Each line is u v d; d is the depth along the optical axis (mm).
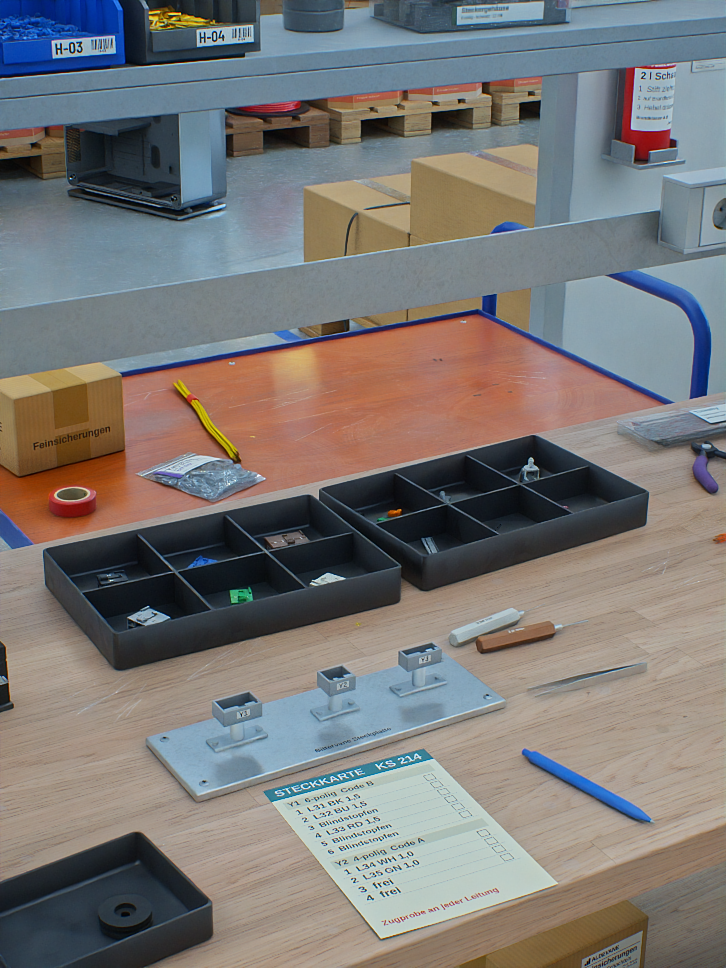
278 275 1813
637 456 2053
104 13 1436
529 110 8380
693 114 4074
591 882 1302
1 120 1326
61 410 2229
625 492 1889
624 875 1319
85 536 1831
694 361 2432
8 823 1349
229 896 1267
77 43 1398
